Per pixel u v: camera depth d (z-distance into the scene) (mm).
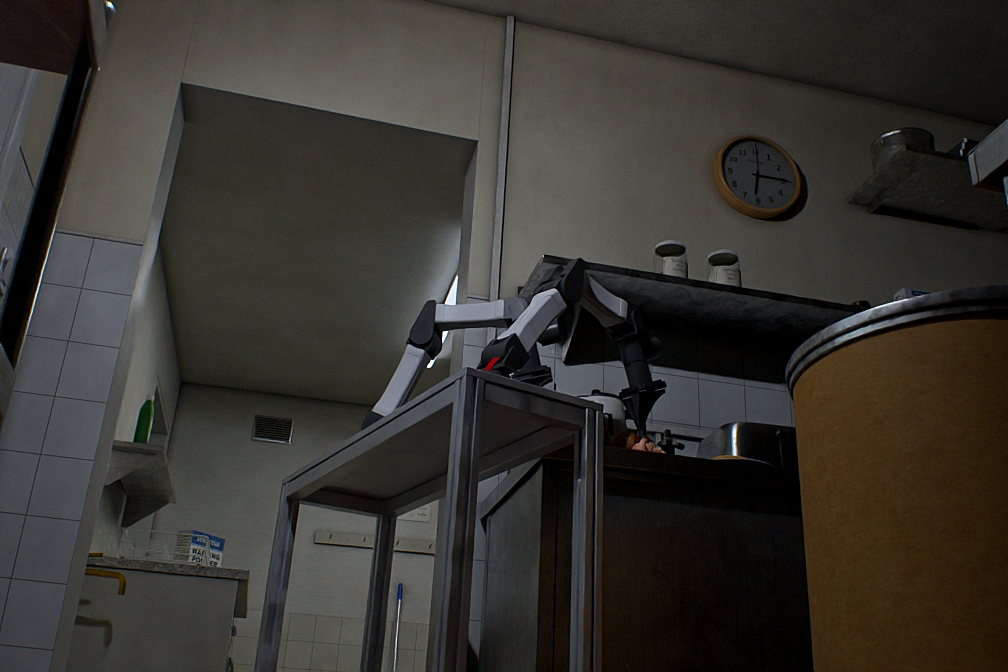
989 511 1280
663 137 3277
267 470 6108
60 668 2349
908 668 1273
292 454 6185
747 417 2932
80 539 2391
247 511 5982
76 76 919
